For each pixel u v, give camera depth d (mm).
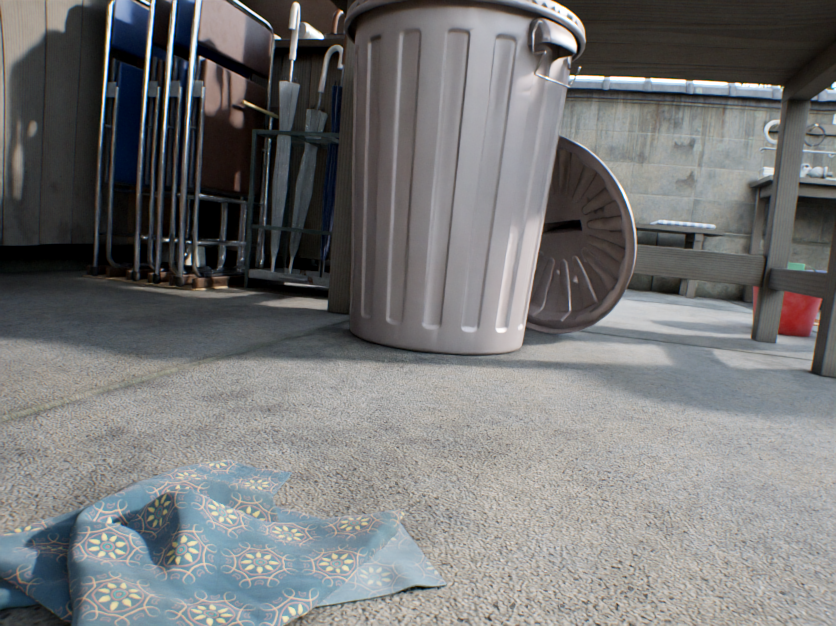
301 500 457
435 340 1082
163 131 1685
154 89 1703
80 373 747
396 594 347
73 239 1823
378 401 745
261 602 308
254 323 1246
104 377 740
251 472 497
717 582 385
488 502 484
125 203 2020
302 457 542
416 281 1070
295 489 475
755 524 479
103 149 1762
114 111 1754
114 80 1777
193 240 1718
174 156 1709
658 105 3869
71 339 934
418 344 1088
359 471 522
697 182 3850
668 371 1131
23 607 300
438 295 1072
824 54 1412
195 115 1705
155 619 273
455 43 996
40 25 1609
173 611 282
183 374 792
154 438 555
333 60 2091
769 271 1705
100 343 927
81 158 1810
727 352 1451
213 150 1774
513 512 470
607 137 3974
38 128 1644
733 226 3814
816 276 1341
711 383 1052
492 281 1083
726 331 1922
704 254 1761
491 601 348
